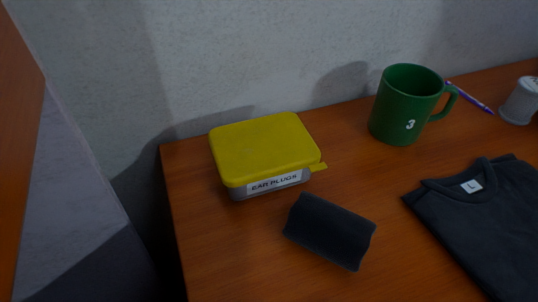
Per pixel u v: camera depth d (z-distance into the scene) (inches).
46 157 12.40
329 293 13.17
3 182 6.32
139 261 19.83
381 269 13.88
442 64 22.85
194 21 14.68
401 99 16.54
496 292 12.64
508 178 16.95
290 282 13.45
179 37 14.96
